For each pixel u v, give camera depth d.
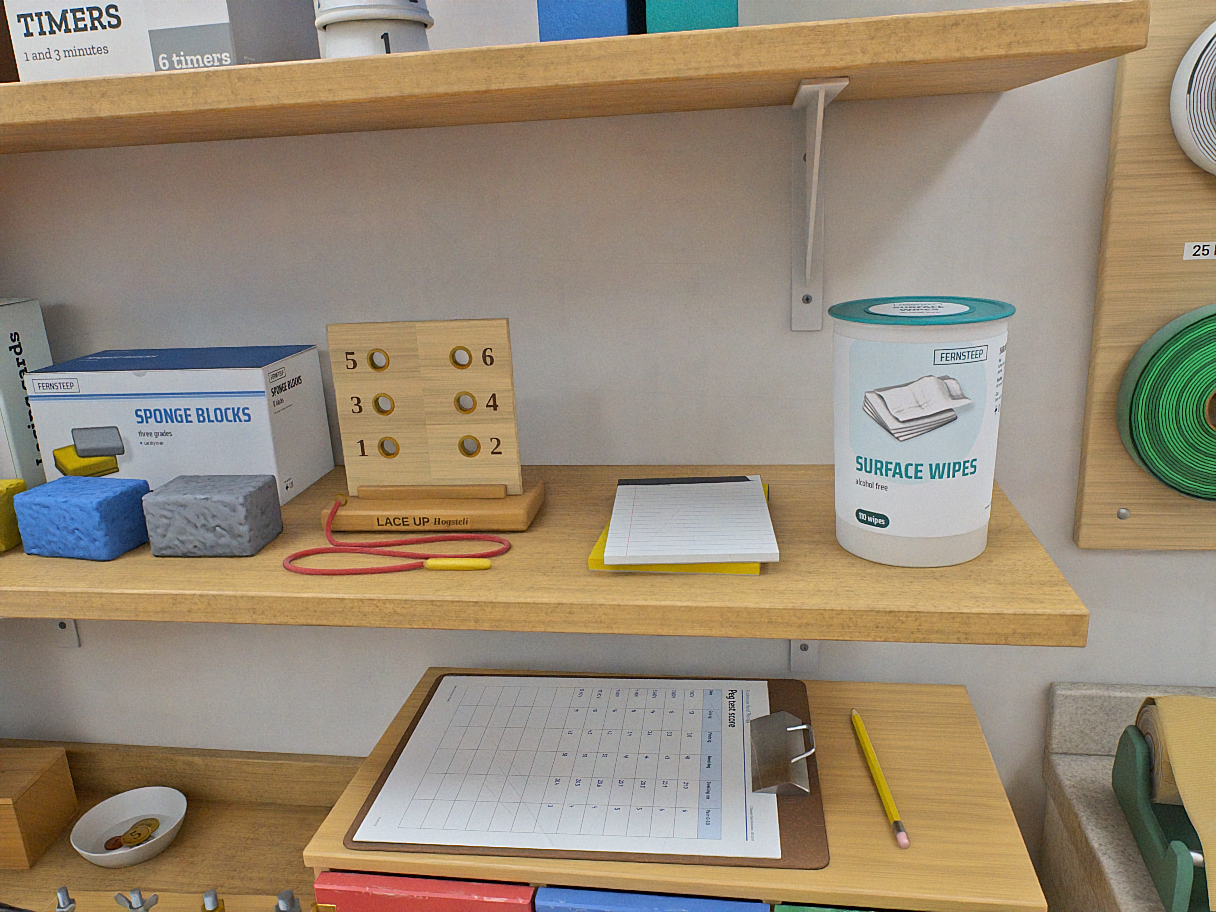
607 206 0.753
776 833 0.620
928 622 0.525
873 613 0.529
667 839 0.619
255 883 0.847
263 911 0.781
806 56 0.453
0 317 0.775
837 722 0.745
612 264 0.765
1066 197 0.699
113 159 0.806
